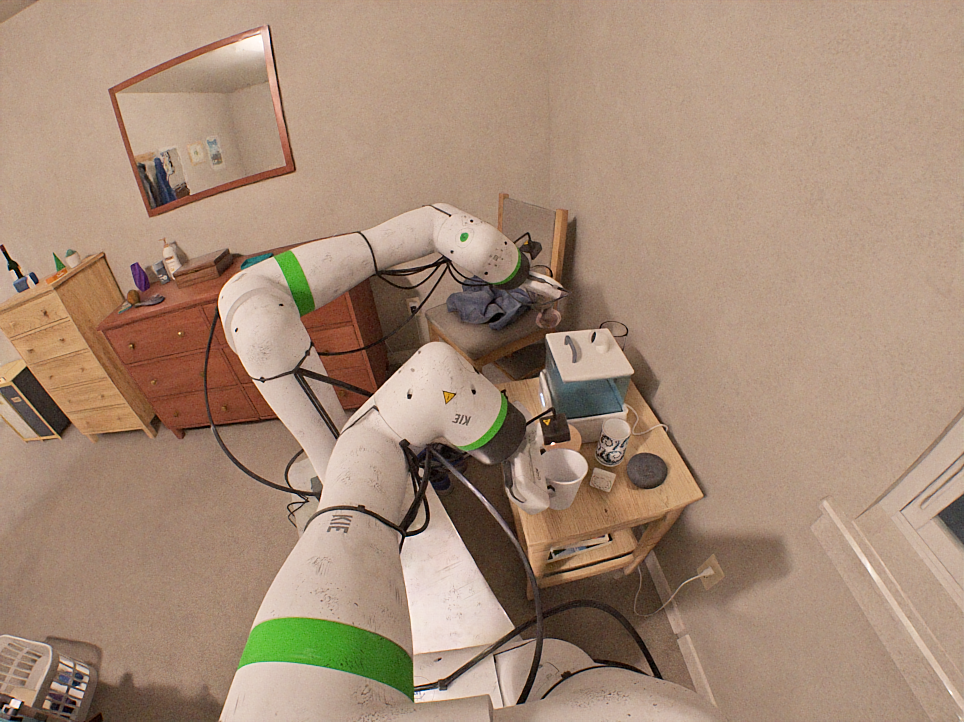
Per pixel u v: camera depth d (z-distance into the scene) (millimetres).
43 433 1606
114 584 973
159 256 1491
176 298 1279
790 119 393
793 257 472
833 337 415
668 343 929
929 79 178
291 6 981
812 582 436
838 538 386
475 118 1439
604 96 960
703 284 739
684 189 729
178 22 874
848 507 384
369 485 352
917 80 190
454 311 1658
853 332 376
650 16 614
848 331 385
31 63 706
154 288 1454
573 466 652
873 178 291
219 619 961
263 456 1626
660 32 608
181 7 839
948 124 177
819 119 342
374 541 276
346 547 251
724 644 665
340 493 331
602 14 798
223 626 942
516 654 399
